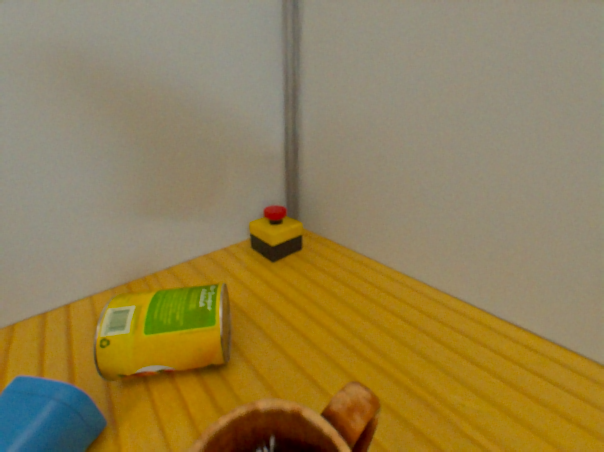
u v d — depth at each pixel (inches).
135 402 8.67
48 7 9.85
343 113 15.75
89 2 10.55
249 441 5.38
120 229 13.79
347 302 13.22
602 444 7.44
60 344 10.84
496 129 10.41
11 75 9.73
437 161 12.43
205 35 13.80
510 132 10.11
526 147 9.86
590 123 8.49
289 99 17.85
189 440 7.66
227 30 14.47
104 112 11.93
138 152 13.32
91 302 13.27
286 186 20.69
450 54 10.91
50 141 10.99
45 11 9.83
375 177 15.24
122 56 11.77
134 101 12.57
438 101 11.72
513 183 10.45
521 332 11.33
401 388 9.09
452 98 11.28
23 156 10.58
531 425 7.94
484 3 9.67
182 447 7.49
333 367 9.86
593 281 9.41
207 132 15.40
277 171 19.86
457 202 12.23
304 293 13.89
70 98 11.02
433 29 11.13
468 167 11.51
